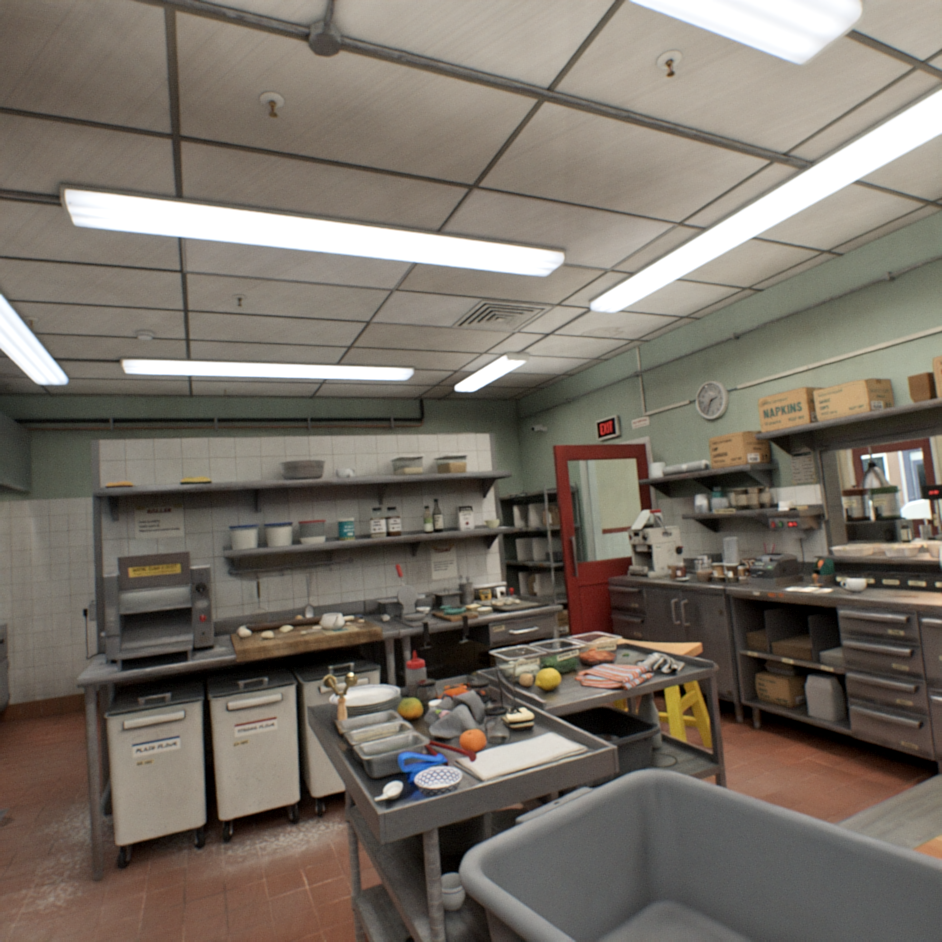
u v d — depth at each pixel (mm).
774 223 3112
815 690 3410
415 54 1894
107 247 2950
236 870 2615
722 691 3925
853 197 3038
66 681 5445
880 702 2990
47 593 5460
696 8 1705
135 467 3495
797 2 1704
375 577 4011
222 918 2281
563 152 2482
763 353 4347
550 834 720
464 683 2101
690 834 782
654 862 800
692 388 4988
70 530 5589
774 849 691
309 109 2105
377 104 2109
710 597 3992
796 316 4093
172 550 3528
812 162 2689
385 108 2133
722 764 2129
